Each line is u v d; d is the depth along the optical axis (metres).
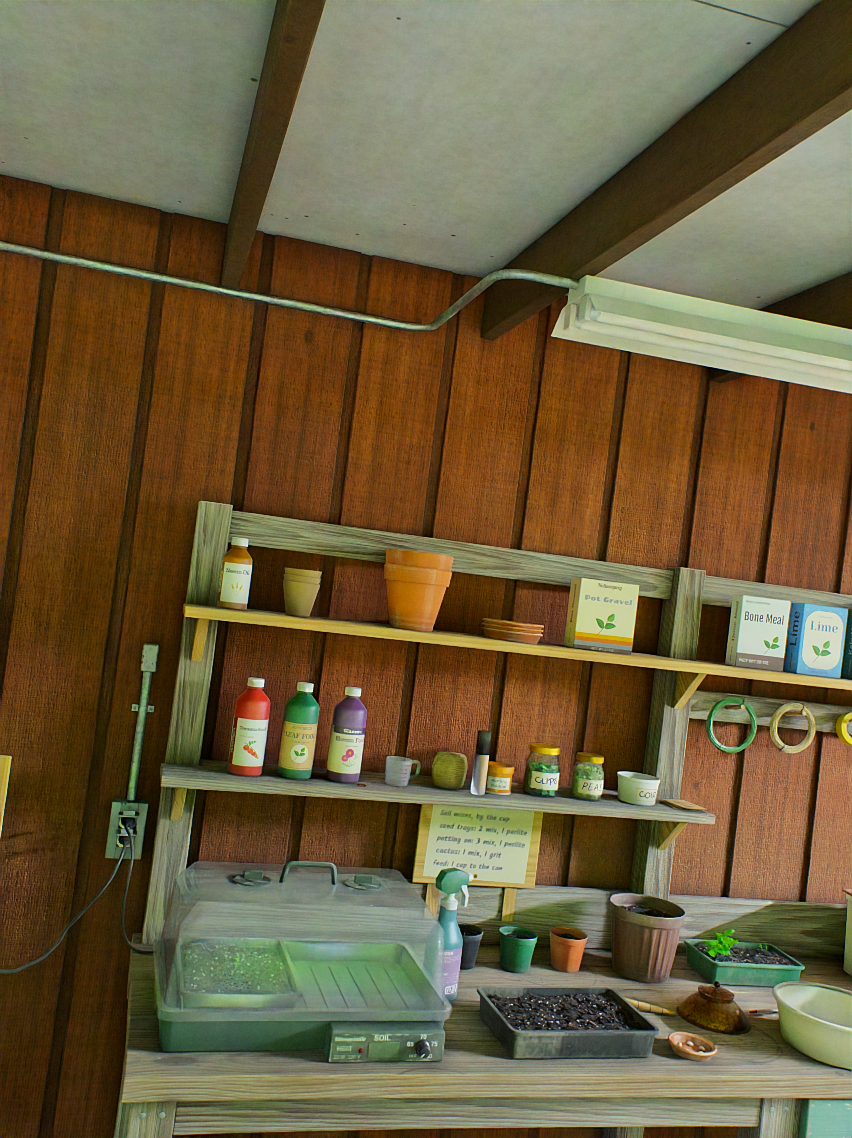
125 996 2.232
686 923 2.528
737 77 1.388
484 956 2.322
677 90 1.467
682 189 1.500
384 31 1.407
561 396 2.472
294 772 2.136
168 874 2.162
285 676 2.310
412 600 2.172
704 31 1.318
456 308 2.135
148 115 1.767
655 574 2.476
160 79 1.630
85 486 2.195
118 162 1.994
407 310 2.371
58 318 2.176
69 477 2.187
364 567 2.354
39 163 2.055
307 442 2.315
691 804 2.383
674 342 1.990
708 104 1.458
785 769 2.647
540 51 1.408
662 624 2.511
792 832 2.654
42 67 1.646
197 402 2.252
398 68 1.500
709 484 2.578
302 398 2.311
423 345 2.382
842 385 2.168
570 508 2.483
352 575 2.347
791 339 1.941
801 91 1.235
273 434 2.295
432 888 2.353
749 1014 2.185
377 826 2.371
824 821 2.678
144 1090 1.612
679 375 2.552
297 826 2.333
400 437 2.371
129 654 2.222
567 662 2.488
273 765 2.268
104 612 2.209
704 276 2.222
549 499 2.469
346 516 2.341
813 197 1.766
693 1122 1.899
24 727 2.171
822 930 2.627
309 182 1.967
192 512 2.252
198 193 2.102
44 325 2.179
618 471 2.514
